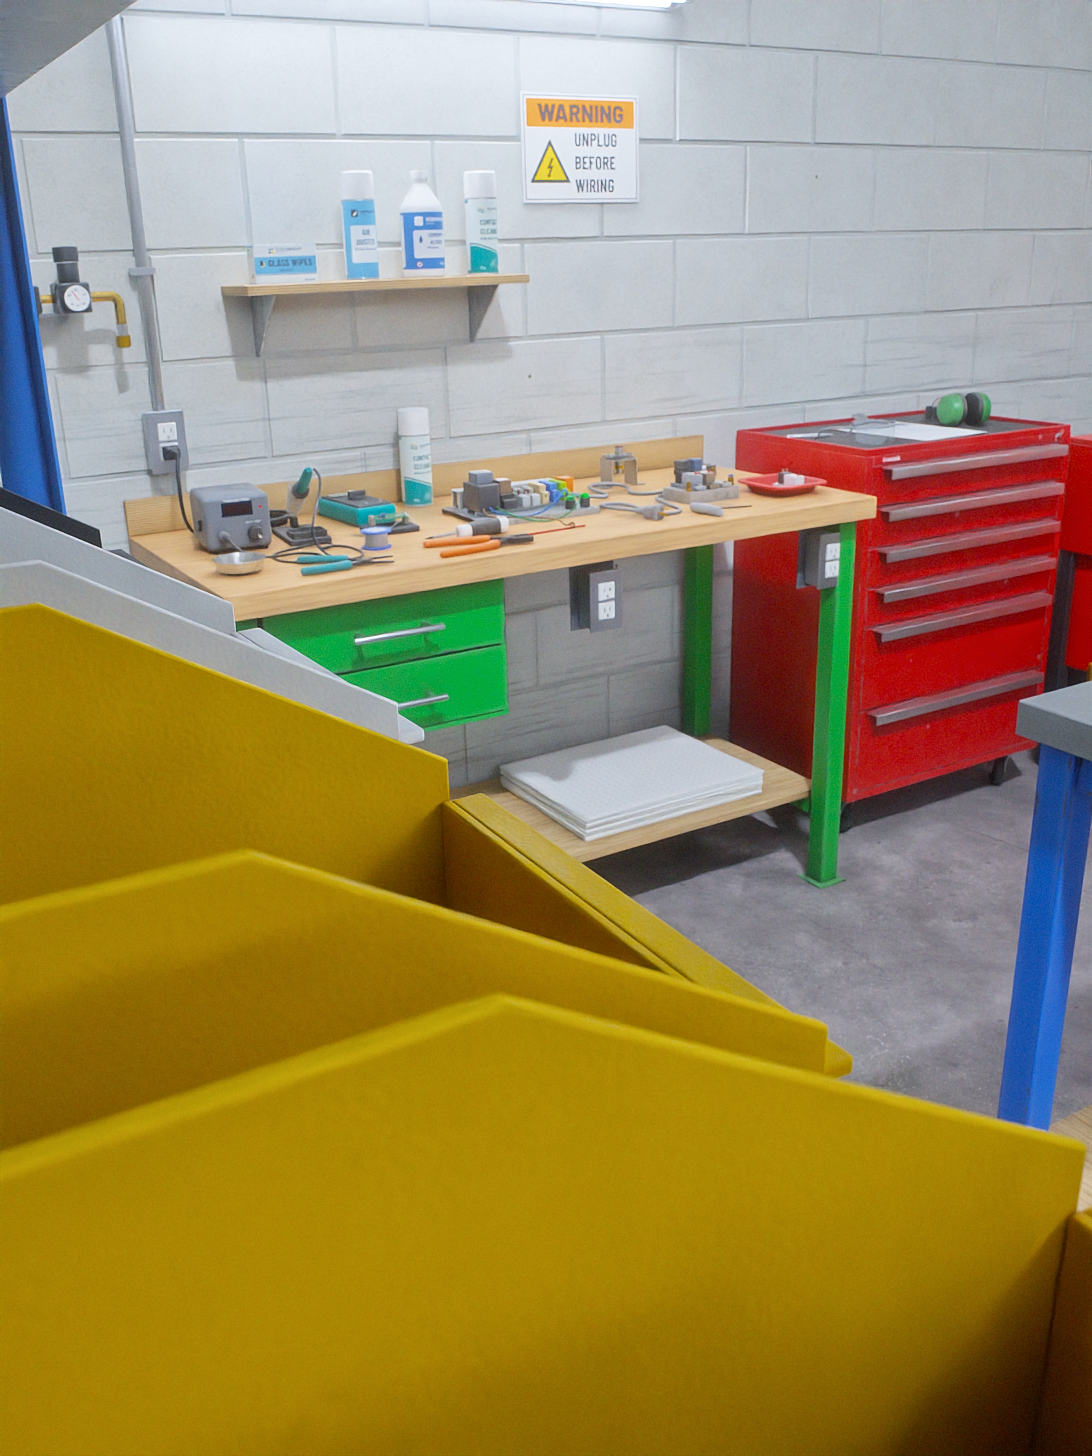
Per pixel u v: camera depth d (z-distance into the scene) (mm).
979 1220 165
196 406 2551
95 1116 145
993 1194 165
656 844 3257
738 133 2987
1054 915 1600
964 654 3209
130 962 142
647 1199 132
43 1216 98
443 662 2350
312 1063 107
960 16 3211
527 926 287
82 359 2419
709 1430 149
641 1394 140
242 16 2387
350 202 2482
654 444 3098
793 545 3128
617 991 178
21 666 260
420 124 2610
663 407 3104
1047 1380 185
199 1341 108
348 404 2707
